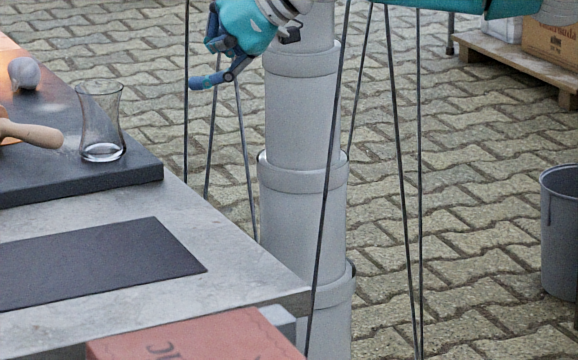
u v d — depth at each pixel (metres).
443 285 3.519
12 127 1.832
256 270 1.583
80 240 1.655
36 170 1.799
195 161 4.309
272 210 2.260
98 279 1.559
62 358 1.431
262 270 1.583
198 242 1.653
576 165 3.525
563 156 4.341
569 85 4.705
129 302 1.511
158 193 1.792
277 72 2.178
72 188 1.777
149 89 4.955
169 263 1.597
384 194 4.066
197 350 1.155
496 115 4.693
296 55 2.163
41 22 5.759
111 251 1.627
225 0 1.728
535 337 3.266
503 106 4.777
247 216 3.920
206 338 1.174
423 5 1.707
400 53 5.349
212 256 1.617
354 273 2.375
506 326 3.322
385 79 5.060
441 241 3.765
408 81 5.031
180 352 1.152
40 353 1.418
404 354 3.193
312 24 2.155
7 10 5.933
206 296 1.524
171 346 1.161
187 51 2.212
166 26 5.701
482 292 3.482
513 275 3.570
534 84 4.997
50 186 1.763
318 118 2.201
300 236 2.256
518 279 3.548
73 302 1.511
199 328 1.190
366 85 4.990
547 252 3.439
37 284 1.548
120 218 1.719
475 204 4.000
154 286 1.546
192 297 1.521
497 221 3.894
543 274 3.485
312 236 2.257
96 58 5.298
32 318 1.477
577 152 4.373
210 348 1.158
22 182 1.762
